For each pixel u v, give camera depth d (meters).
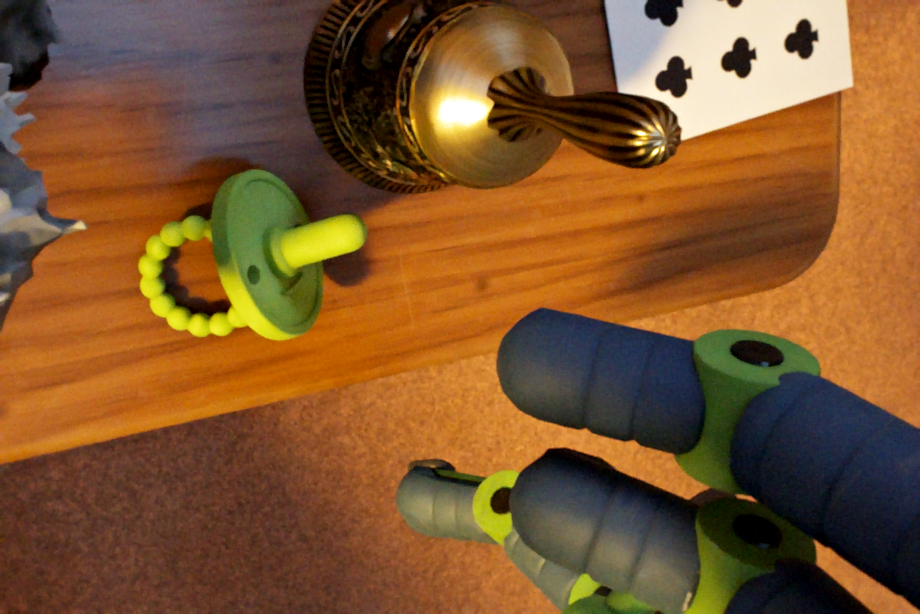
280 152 0.337
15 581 0.875
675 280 0.401
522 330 0.140
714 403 0.131
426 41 0.286
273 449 0.927
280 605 0.965
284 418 0.923
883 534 0.113
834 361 1.125
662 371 0.133
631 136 0.224
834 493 0.117
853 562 0.118
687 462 0.136
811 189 0.413
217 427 0.904
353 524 0.971
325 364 0.360
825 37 0.396
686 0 0.372
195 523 0.918
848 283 1.107
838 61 0.400
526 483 0.141
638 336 0.137
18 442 0.330
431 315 0.369
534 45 0.285
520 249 0.375
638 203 0.387
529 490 0.141
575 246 0.382
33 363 0.326
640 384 0.134
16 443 0.330
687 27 0.375
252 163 0.335
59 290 0.324
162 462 0.894
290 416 0.925
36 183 0.132
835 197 0.419
